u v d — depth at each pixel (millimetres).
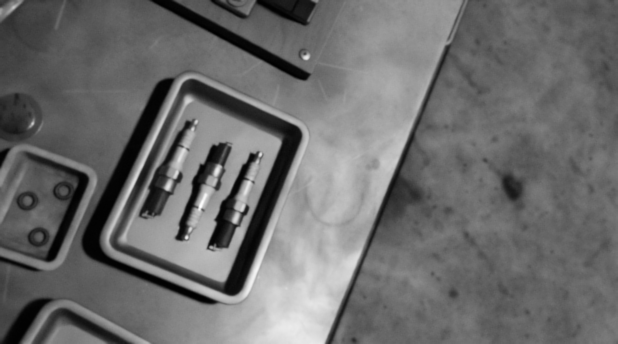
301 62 526
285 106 535
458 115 1617
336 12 545
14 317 448
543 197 1633
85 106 491
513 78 1685
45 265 440
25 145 453
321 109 543
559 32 1757
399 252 1498
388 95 562
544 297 1573
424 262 1509
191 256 485
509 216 1595
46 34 495
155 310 474
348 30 566
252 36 520
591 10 1803
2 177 445
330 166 534
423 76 576
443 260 1523
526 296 1561
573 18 1780
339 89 551
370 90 559
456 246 1540
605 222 1667
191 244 487
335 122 544
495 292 1541
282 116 502
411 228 1518
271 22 527
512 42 1708
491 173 1607
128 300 470
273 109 502
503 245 1574
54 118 483
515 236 1588
